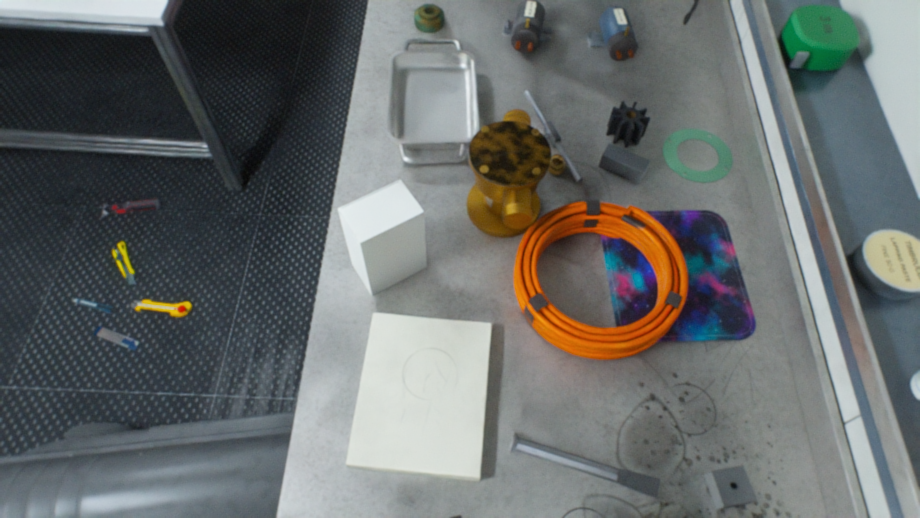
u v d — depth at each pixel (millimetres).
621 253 945
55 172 2148
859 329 534
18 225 2037
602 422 817
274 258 1996
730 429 816
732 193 1012
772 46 712
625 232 931
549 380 844
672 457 796
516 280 866
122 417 1729
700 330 883
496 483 775
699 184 1019
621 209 927
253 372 1802
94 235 2024
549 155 871
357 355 856
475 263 934
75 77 2376
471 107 1078
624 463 791
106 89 2349
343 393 829
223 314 1893
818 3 778
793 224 904
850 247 597
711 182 1022
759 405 834
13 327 1857
